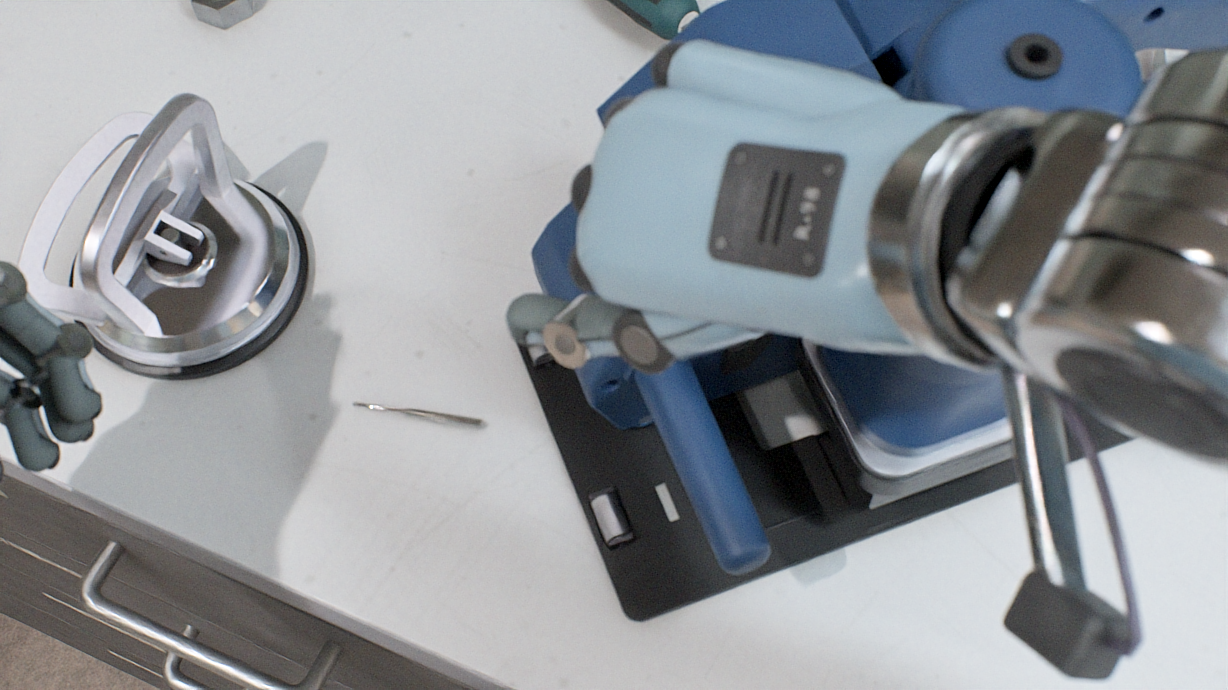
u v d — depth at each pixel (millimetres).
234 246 707
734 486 590
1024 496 359
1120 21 524
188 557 747
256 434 686
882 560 655
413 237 737
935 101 435
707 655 635
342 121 771
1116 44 440
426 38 797
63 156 762
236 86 782
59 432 564
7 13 807
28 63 791
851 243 374
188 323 687
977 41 441
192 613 893
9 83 784
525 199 747
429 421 688
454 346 707
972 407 578
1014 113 350
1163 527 661
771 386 696
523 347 702
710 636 639
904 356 550
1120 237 281
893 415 580
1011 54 434
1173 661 632
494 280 725
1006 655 634
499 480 674
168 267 697
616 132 433
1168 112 289
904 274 344
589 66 787
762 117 406
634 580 647
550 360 692
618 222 428
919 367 550
